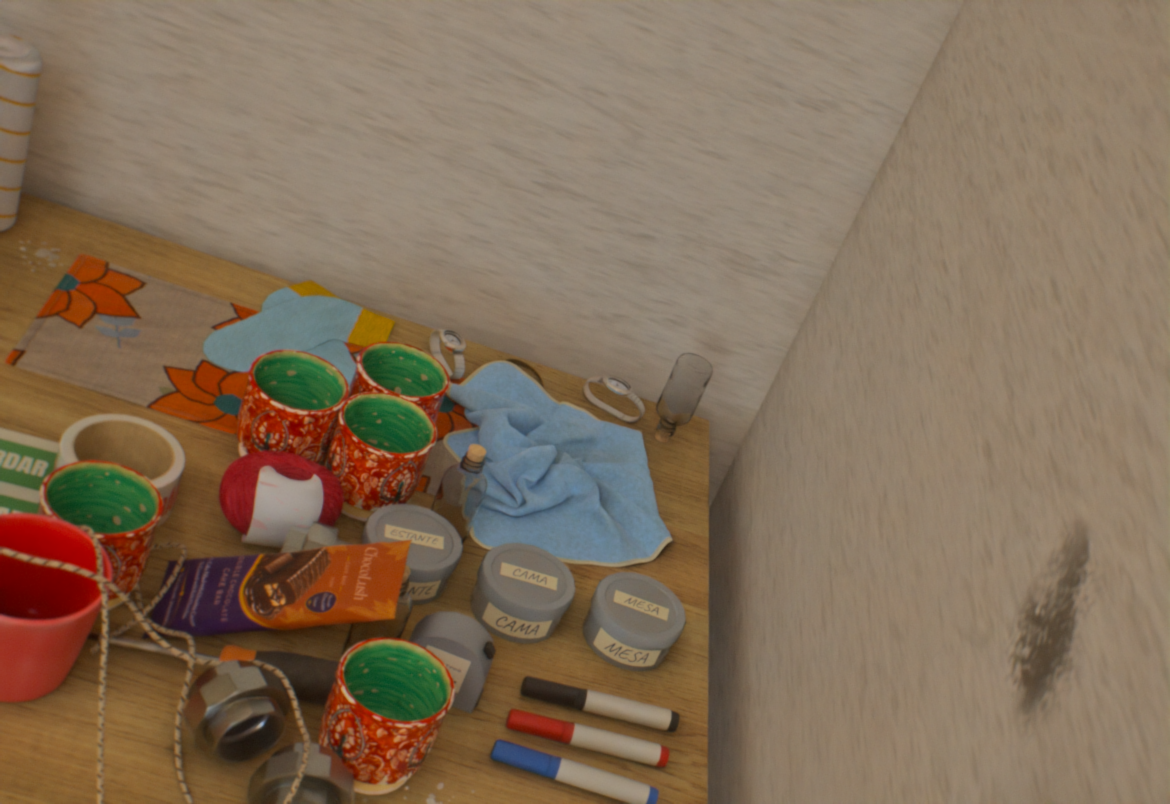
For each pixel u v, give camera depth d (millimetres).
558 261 1656
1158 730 778
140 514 1216
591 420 1623
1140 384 911
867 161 1594
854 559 1293
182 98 1549
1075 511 939
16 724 1094
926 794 1015
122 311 1493
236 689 1103
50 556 1134
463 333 1705
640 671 1383
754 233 1639
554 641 1371
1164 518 837
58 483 1180
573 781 1241
